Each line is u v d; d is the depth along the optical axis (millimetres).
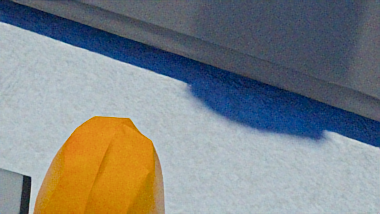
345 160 366
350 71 328
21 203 96
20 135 344
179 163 347
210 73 404
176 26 347
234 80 403
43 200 67
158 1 339
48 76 381
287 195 341
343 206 341
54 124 354
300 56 333
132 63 400
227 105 385
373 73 324
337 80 335
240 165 352
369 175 360
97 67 393
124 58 403
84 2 357
